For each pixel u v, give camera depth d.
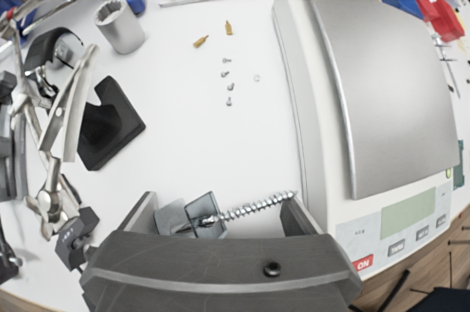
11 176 0.122
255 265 0.064
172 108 0.153
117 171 0.148
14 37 0.058
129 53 0.152
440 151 0.108
